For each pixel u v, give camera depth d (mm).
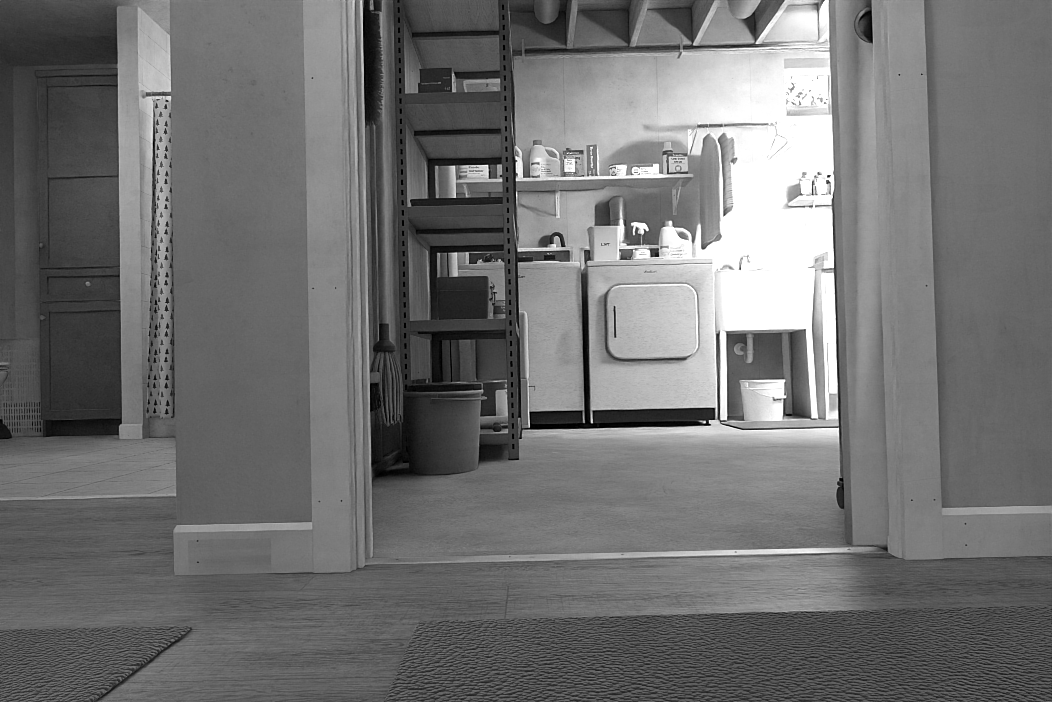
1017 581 1203
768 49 5097
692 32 5175
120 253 4429
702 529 1636
